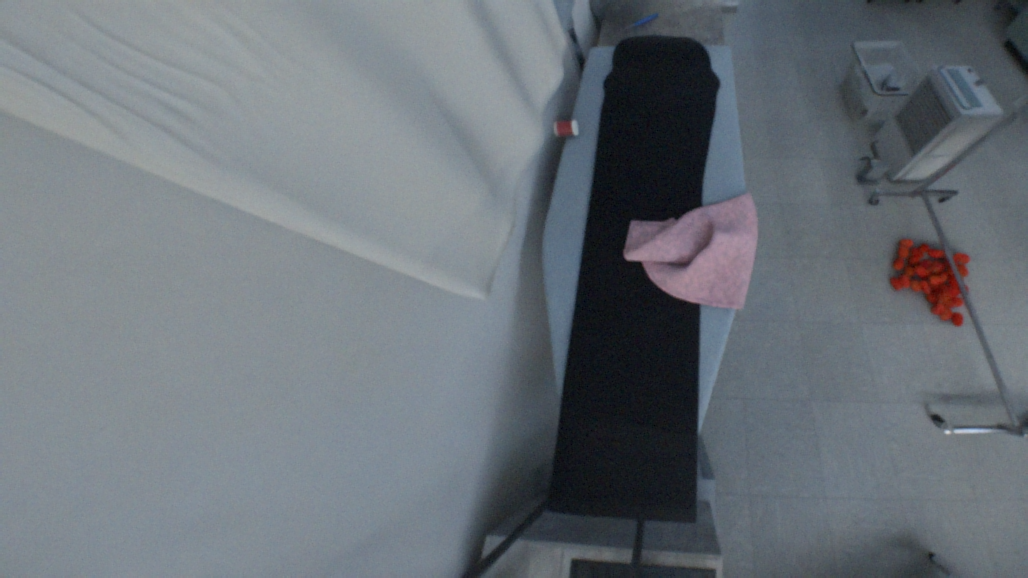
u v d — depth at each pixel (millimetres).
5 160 126
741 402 1198
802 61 2167
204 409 192
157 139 83
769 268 1455
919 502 1024
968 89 1253
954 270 1265
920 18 2370
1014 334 1263
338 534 272
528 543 415
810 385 1215
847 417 1156
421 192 178
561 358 436
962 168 1680
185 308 184
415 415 361
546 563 404
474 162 224
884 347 1267
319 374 261
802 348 1281
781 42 2280
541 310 699
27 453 129
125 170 161
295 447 242
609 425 388
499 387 536
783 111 1940
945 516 1001
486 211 233
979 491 1027
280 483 231
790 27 2367
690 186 560
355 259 293
